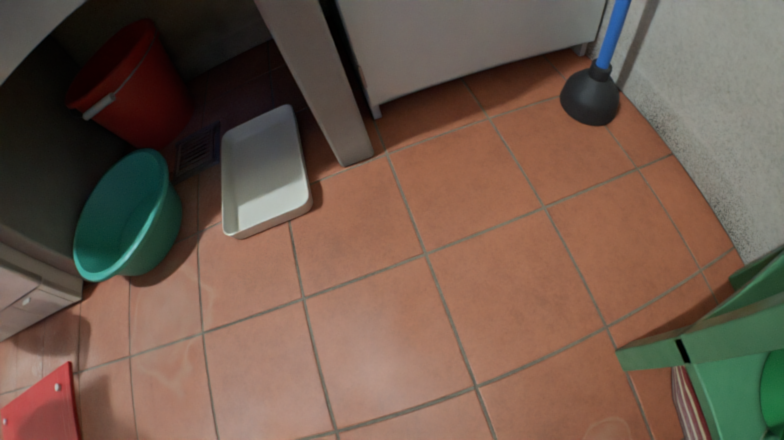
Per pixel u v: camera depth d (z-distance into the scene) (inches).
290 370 17.55
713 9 11.31
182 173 25.61
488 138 21.96
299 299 19.39
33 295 18.55
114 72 19.37
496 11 18.09
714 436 7.77
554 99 22.57
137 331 20.23
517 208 19.44
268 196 22.91
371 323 18.02
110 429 17.12
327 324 18.39
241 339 18.79
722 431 7.49
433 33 18.49
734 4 9.89
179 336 19.53
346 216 21.20
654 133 19.97
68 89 21.25
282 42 13.50
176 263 22.11
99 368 19.39
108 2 21.49
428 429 15.15
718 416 7.77
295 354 17.92
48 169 18.92
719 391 8.14
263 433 16.15
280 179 23.37
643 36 17.41
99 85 19.03
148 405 17.66
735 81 12.02
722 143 14.52
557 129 21.39
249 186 23.67
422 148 22.48
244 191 23.55
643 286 16.03
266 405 16.85
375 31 17.30
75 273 21.03
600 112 19.88
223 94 30.05
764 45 9.30
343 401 16.41
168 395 17.82
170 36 27.77
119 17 23.31
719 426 7.61
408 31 17.91
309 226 21.36
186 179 25.64
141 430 16.92
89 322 21.38
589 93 19.58
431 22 17.77
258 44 32.98
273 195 22.86
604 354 15.05
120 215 24.41
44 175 18.40
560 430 13.93
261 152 24.96
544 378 15.21
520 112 22.51
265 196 22.96
